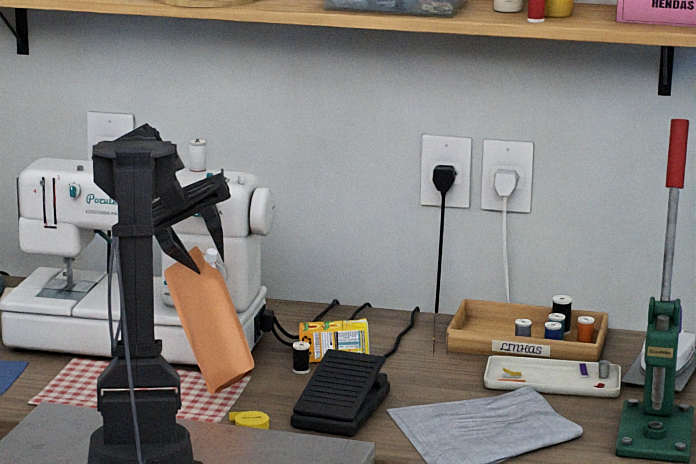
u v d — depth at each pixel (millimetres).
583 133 2961
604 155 2966
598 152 2966
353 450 2459
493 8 2842
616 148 2958
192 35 3042
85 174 2793
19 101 3142
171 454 2253
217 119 3080
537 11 2744
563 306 2935
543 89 2952
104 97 3108
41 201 2806
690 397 2741
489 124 2988
